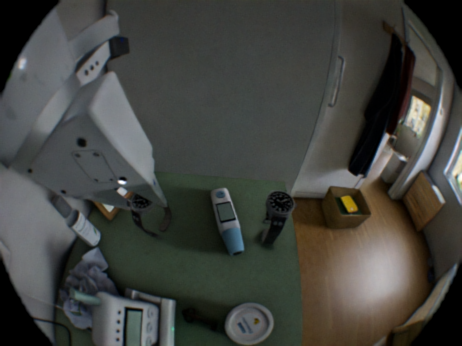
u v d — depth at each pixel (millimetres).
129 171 83
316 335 471
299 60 219
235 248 209
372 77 547
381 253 810
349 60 536
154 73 254
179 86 278
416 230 835
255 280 195
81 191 87
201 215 283
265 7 151
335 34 158
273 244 241
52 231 132
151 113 322
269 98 285
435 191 558
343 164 1064
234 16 172
